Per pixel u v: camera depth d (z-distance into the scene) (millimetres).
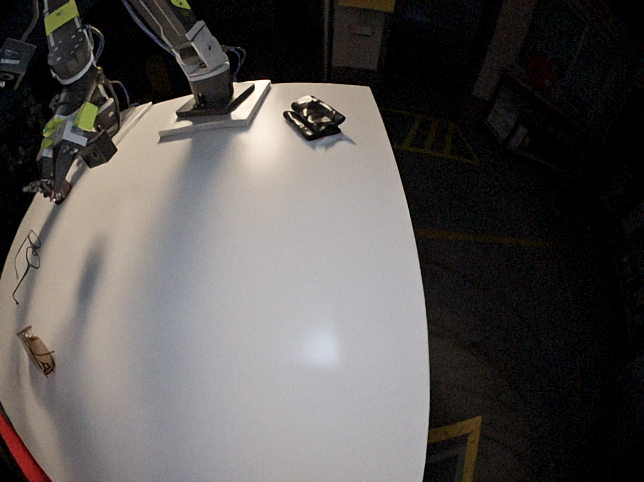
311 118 336
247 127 366
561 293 975
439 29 3098
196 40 244
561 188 1634
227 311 204
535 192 1518
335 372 177
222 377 170
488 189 1467
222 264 230
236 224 256
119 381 148
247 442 137
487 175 1560
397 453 130
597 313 809
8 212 1470
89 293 197
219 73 331
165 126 366
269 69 2716
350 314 205
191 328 192
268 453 133
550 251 1167
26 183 1897
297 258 235
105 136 207
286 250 240
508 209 1368
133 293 205
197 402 153
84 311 182
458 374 818
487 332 914
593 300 884
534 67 933
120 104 2361
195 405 151
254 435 142
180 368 169
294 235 249
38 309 162
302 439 142
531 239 1225
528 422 566
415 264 232
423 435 138
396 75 2717
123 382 148
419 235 1227
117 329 180
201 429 139
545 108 1010
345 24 1301
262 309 206
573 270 1064
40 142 618
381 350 187
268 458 130
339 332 196
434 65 3538
